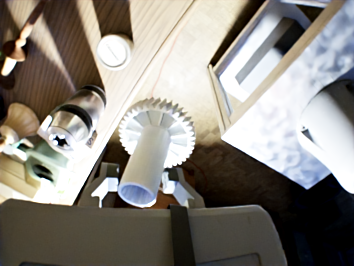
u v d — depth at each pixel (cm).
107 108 30.2
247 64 70.8
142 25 21.7
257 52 67.2
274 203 166.2
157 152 16.3
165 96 103.3
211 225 11.8
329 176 116.7
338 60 32.2
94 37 22.9
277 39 57.5
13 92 28.9
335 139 32.9
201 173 142.4
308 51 32.4
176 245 9.6
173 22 21.3
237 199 163.3
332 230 218.2
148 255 9.4
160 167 15.7
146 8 20.3
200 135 119.0
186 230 10.7
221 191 156.2
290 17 58.6
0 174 35.8
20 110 30.0
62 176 32.5
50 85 27.9
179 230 10.6
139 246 9.7
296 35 54.5
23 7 19.6
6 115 32.6
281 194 156.1
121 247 9.4
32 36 22.5
